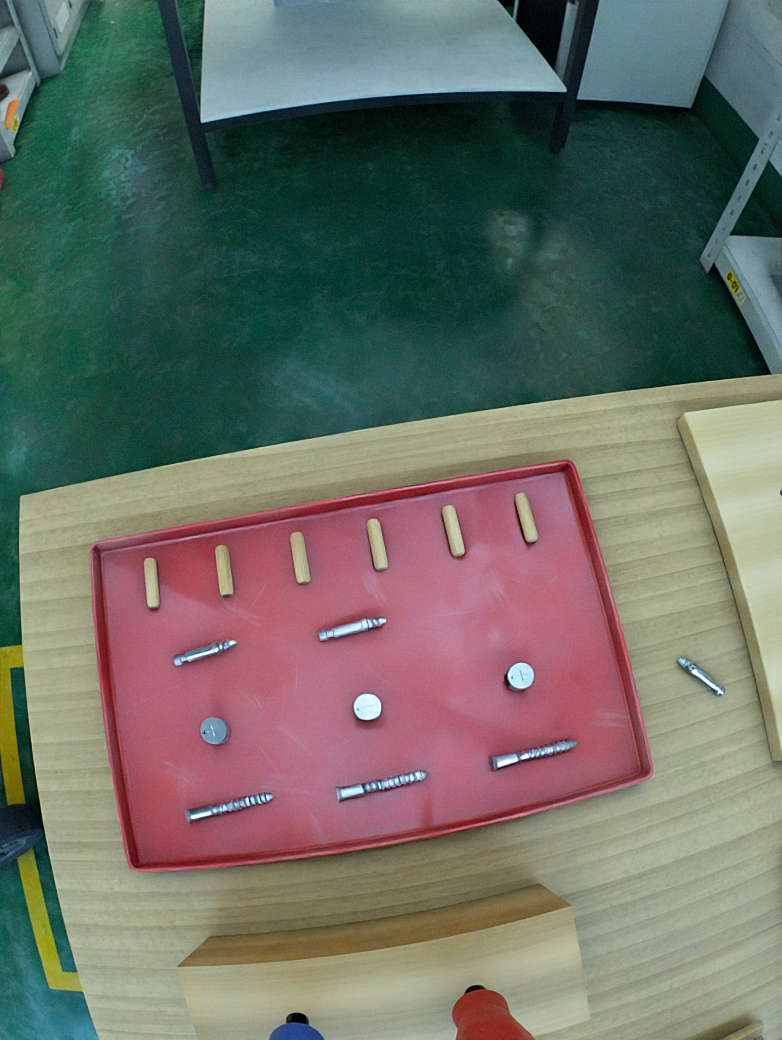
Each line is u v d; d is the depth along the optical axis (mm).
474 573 398
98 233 1442
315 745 363
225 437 1238
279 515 403
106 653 377
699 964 309
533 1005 251
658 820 346
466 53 1370
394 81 1312
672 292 1373
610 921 324
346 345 1308
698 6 1229
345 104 1312
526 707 370
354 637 385
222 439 1237
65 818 346
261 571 399
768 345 1233
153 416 1256
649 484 422
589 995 307
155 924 324
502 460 427
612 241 1423
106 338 1325
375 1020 250
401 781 349
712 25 1289
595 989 308
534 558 401
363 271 1377
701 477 415
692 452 421
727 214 1237
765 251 1311
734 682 374
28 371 1302
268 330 1323
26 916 914
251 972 259
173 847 340
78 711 370
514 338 1316
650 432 435
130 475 424
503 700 372
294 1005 252
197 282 1373
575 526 408
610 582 399
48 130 1633
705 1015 293
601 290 1367
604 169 1522
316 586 396
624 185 1501
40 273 1403
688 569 401
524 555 402
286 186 1480
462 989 256
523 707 370
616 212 1461
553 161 1525
